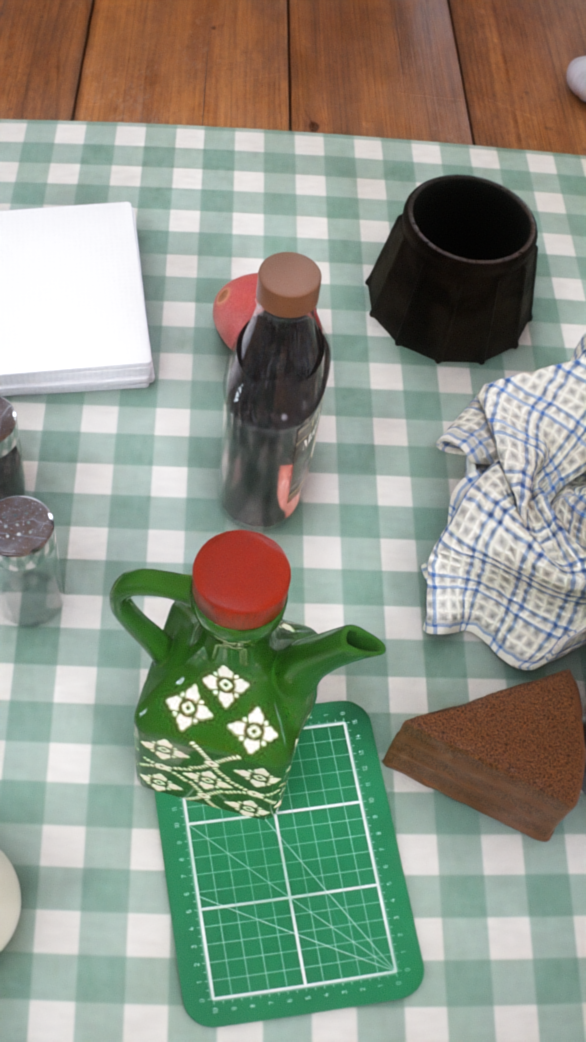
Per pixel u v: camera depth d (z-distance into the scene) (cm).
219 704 60.6
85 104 102.0
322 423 84.6
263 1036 61.9
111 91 103.2
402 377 87.5
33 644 73.5
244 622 54.1
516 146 103.4
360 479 82.2
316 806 69.0
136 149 98.9
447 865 67.9
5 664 72.6
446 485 82.5
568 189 100.6
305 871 66.8
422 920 66.0
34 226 89.4
